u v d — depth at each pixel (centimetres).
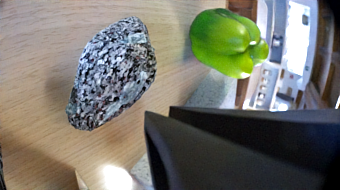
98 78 10.1
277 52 285.6
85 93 10.2
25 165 8.8
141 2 13.9
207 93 26.5
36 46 8.2
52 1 7.9
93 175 14.9
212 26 16.7
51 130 10.5
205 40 17.8
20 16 6.5
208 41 17.3
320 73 406.3
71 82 11.1
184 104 26.1
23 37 7.2
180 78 23.0
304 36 704.3
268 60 270.7
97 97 10.4
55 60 9.6
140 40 12.1
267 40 291.6
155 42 17.0
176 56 20.8
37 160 9.7
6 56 6.6
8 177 7.4
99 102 10.8
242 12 75.7
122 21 12.3
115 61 10.5
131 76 12.1
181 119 7.0
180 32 20.0
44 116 9.8
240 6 73.3
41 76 9.0
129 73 11.8
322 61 391.8
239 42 14.5
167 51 19.0
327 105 289.4
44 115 9.8
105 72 10.3
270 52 278.1
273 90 315.7
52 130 10.6
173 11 17.8
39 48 8.4
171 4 17.1
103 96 10.7
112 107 11.8
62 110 11.0
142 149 20.6
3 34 6.0
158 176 5.2
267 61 272.6
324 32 360.0
